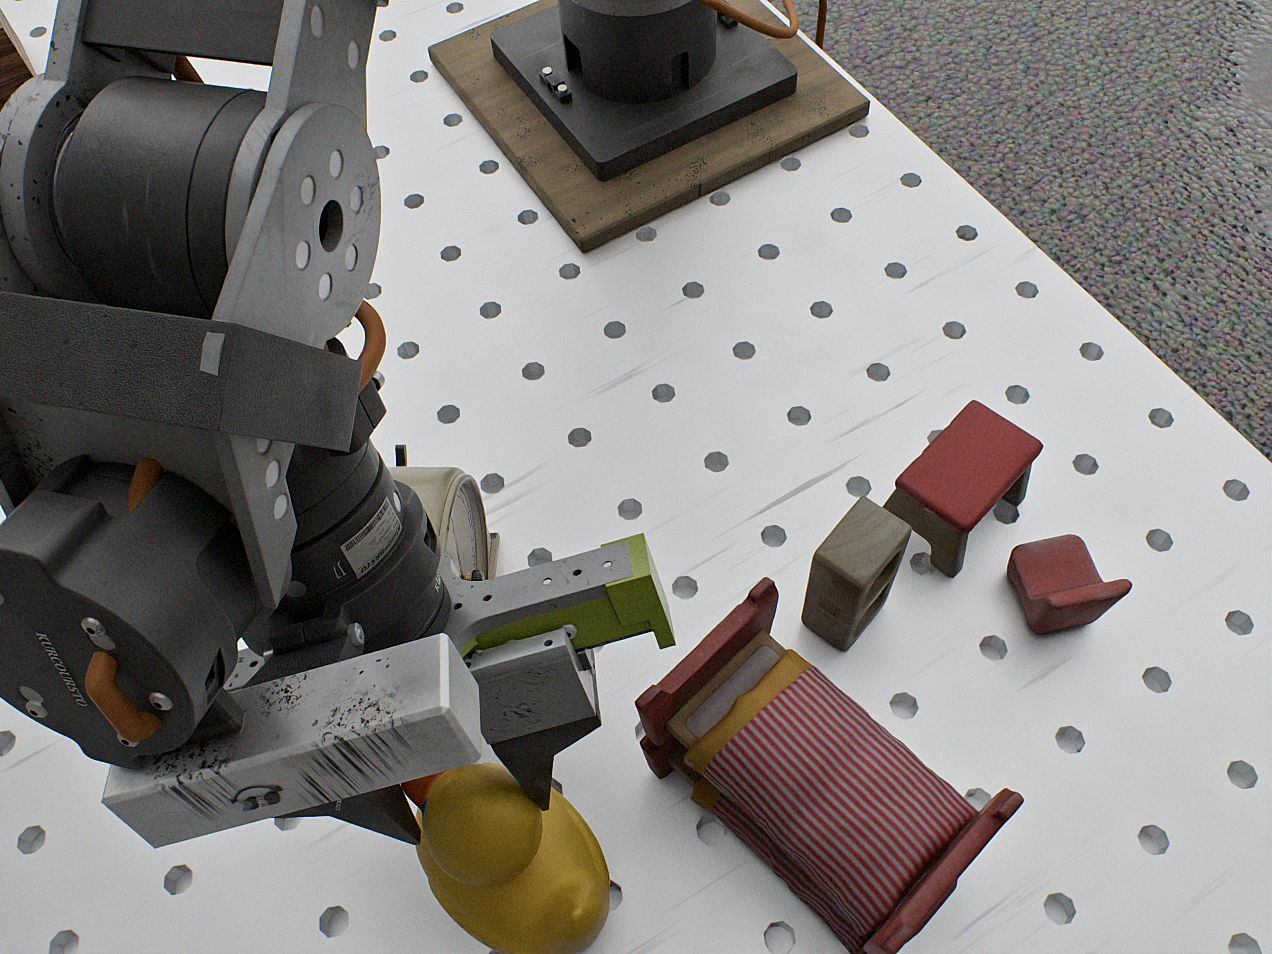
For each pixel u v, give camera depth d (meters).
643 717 0.402
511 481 0.556
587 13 0.610
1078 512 0.531
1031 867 0.449
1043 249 1.703
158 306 0.249
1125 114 1.845
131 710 0.238
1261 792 0.459
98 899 0.461
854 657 0.499
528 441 0.568
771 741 0.397
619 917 0.448
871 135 0.669
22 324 0.225
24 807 0.483
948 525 0.488
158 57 0.266
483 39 0.715
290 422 0.239
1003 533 0.527
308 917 0.453
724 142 0.655
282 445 0.250
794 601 0.515
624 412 0.574
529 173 0.650
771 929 0.453
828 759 0.393
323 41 0.244
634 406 0.576
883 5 2.020
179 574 0.238
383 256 0.638
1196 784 0.463
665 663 0.503
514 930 0.413
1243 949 0.440
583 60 0.643
